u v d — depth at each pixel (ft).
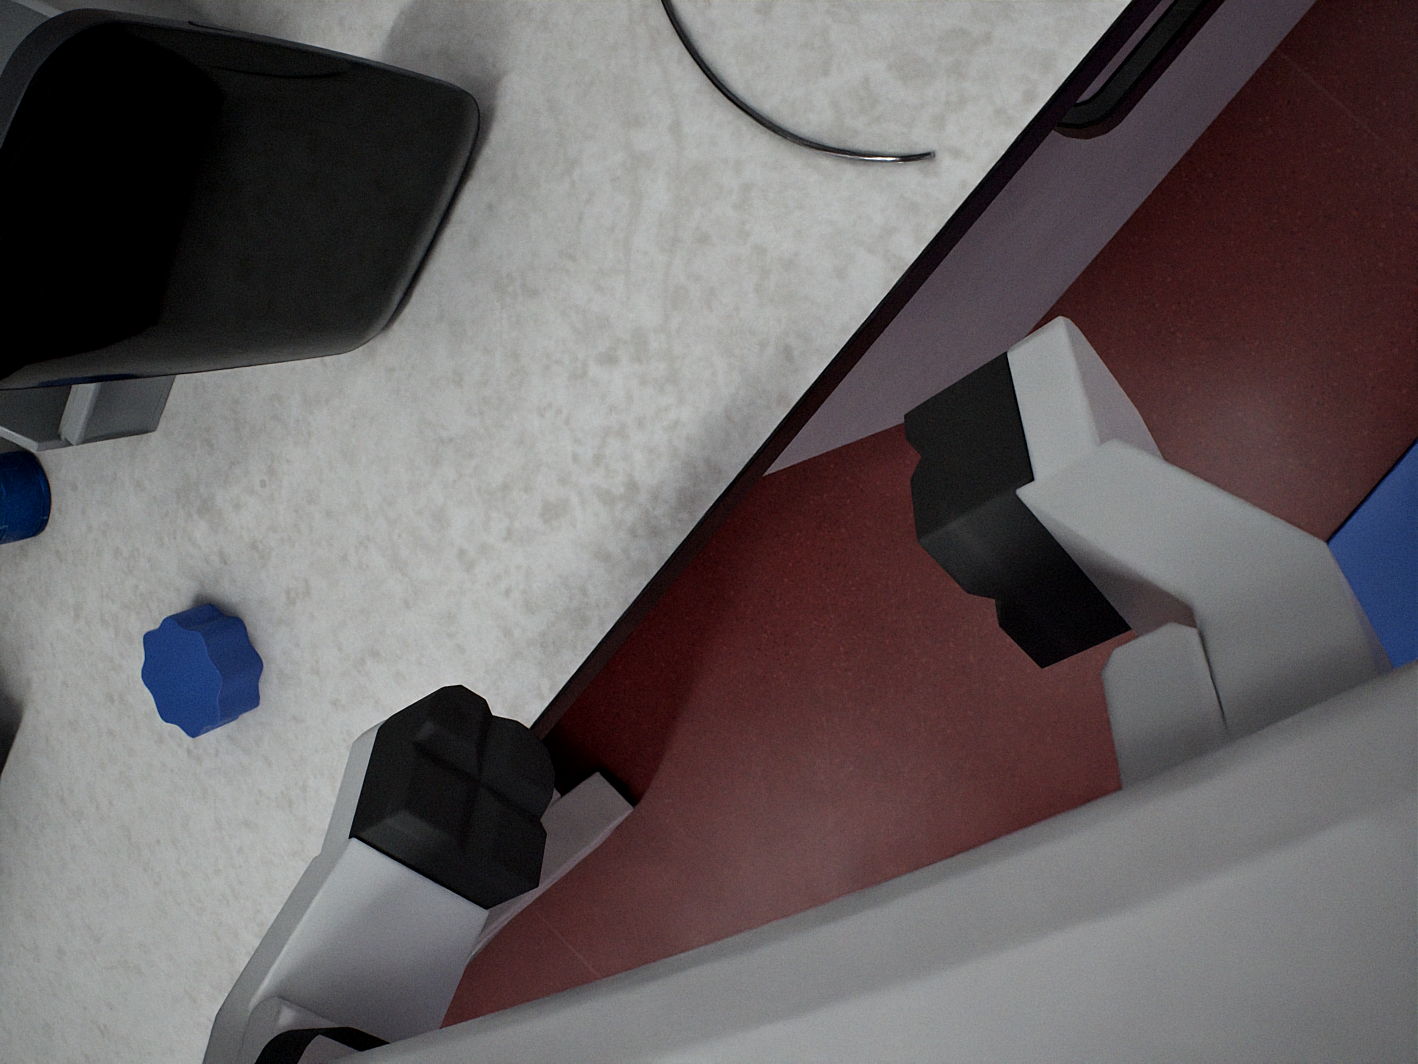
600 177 0.790
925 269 0.750
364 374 0.901
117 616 1.080
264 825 1.051
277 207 0.666
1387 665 0.191
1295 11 2.555
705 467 0.802
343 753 0.989
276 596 0.984
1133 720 0.192
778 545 3.996
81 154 0.517
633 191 0.783
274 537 0.972
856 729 4.016
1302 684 0.173
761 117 0.732
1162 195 3.288
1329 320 3.168
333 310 0.780
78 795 1.170
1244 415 3.322
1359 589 3.240
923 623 3.849
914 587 3.837
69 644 1.122
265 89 0.598
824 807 4.123
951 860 0.177
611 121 0.779
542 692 0.892
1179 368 3.372
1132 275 3.372
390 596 0.933
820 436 1.922
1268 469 3.324
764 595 4.052
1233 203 3.211
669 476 0.814
